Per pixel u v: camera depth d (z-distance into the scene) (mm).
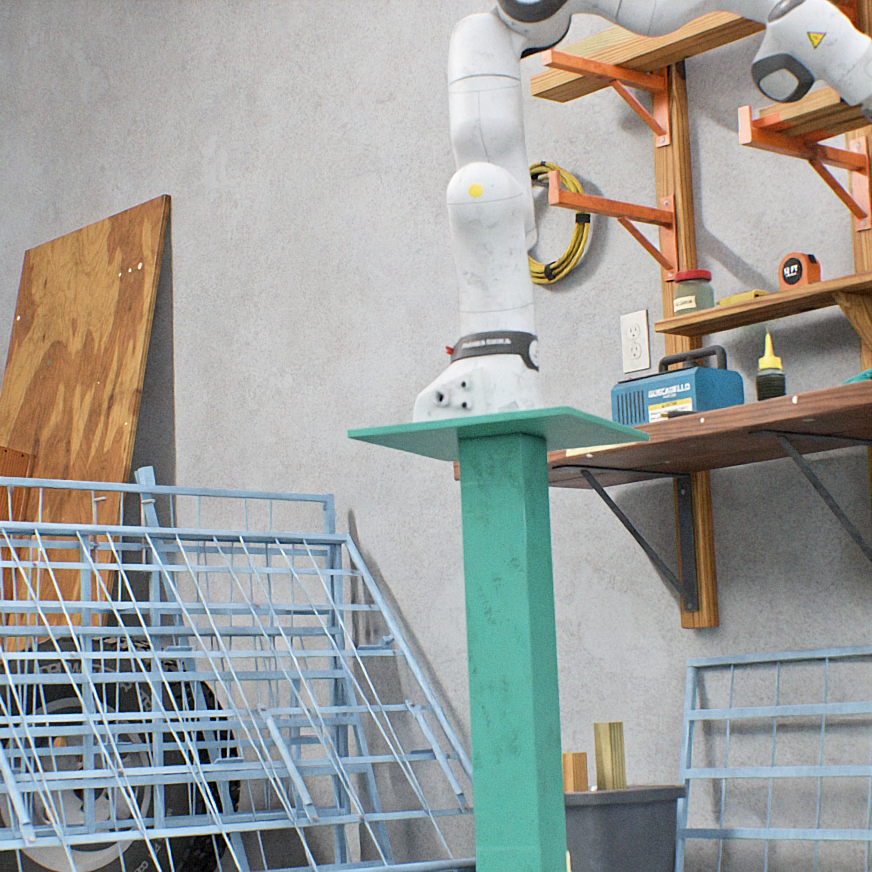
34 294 5668
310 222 4797
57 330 5508
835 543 3573
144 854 4406
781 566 3662
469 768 4168
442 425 2878
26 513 5374
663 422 3361
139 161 5386
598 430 2970
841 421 3202
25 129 5863
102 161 5529
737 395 3561
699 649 3797
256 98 4996
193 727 4120
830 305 3552
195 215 5168
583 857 3479
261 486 4880
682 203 3853
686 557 3776
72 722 4591
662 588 3877
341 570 4436
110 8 5547
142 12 5421
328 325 4720
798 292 3478
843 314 3591
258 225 4956
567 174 4071
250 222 4983
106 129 5523
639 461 3584
